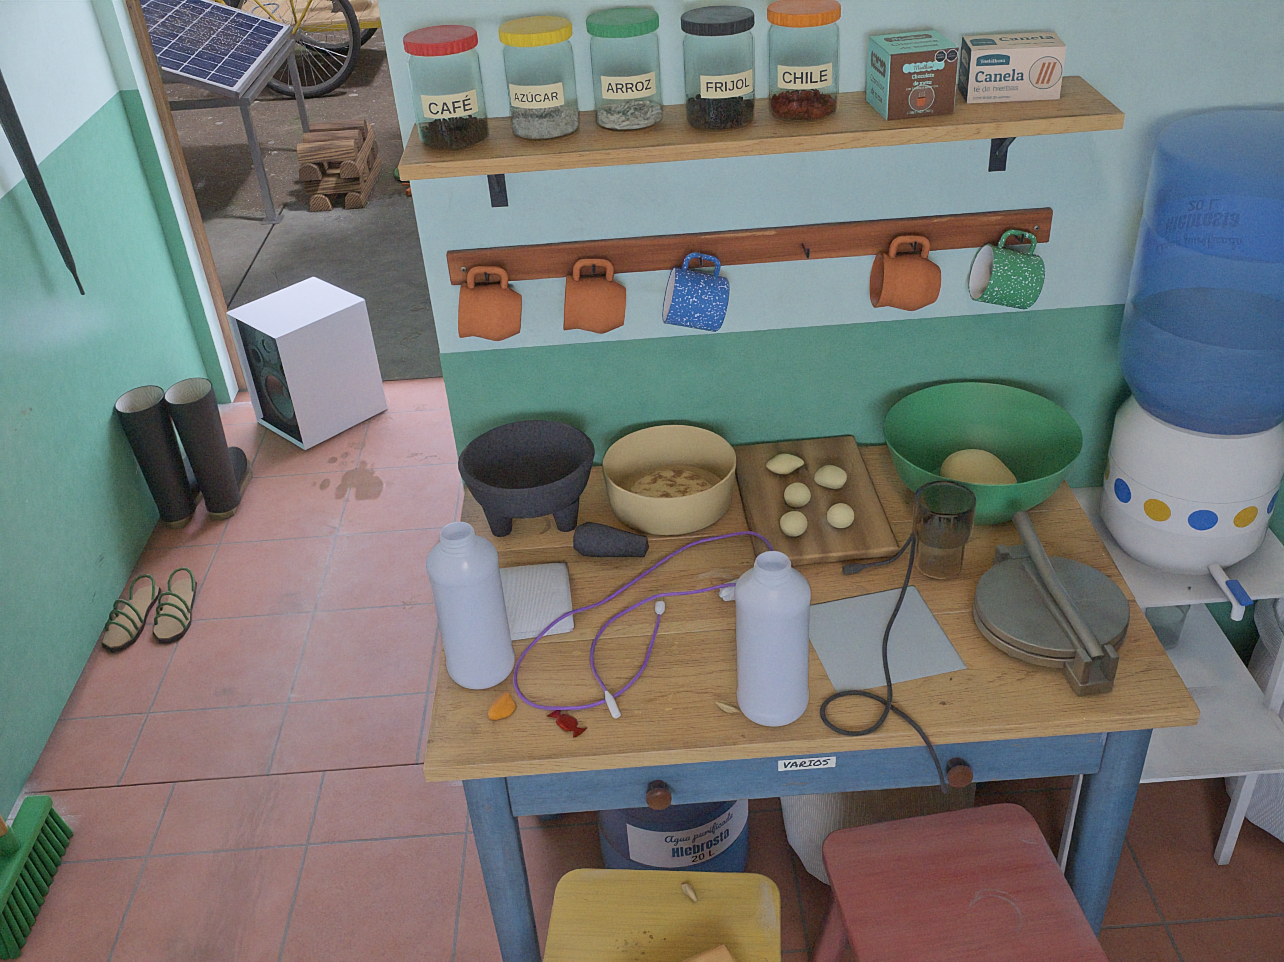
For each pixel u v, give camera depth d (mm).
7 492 2437
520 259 1720
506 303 1697
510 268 1727
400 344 3927
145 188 3250
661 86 1524
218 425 3043
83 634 2715
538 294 1770
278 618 2810
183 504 3121
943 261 1769
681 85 1608
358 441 3442
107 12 3023
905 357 1855
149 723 2548
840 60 1598
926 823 1660
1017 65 1520
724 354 1838
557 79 1596
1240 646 2233
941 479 1648
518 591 1636
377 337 3979
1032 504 1677
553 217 1704
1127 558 1841
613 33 1457
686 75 1600
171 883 2202
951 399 1856
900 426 1819
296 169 5402
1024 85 1533
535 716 1469
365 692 2588
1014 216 1717
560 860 2195
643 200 1696
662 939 1534
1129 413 1759
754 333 1820
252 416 3595
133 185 3172
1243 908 2032
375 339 3967
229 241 4744
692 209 1706
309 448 3426
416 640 2718
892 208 1719
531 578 1660
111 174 3041
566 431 1801
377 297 4236
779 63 1597
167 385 3302
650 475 1854
